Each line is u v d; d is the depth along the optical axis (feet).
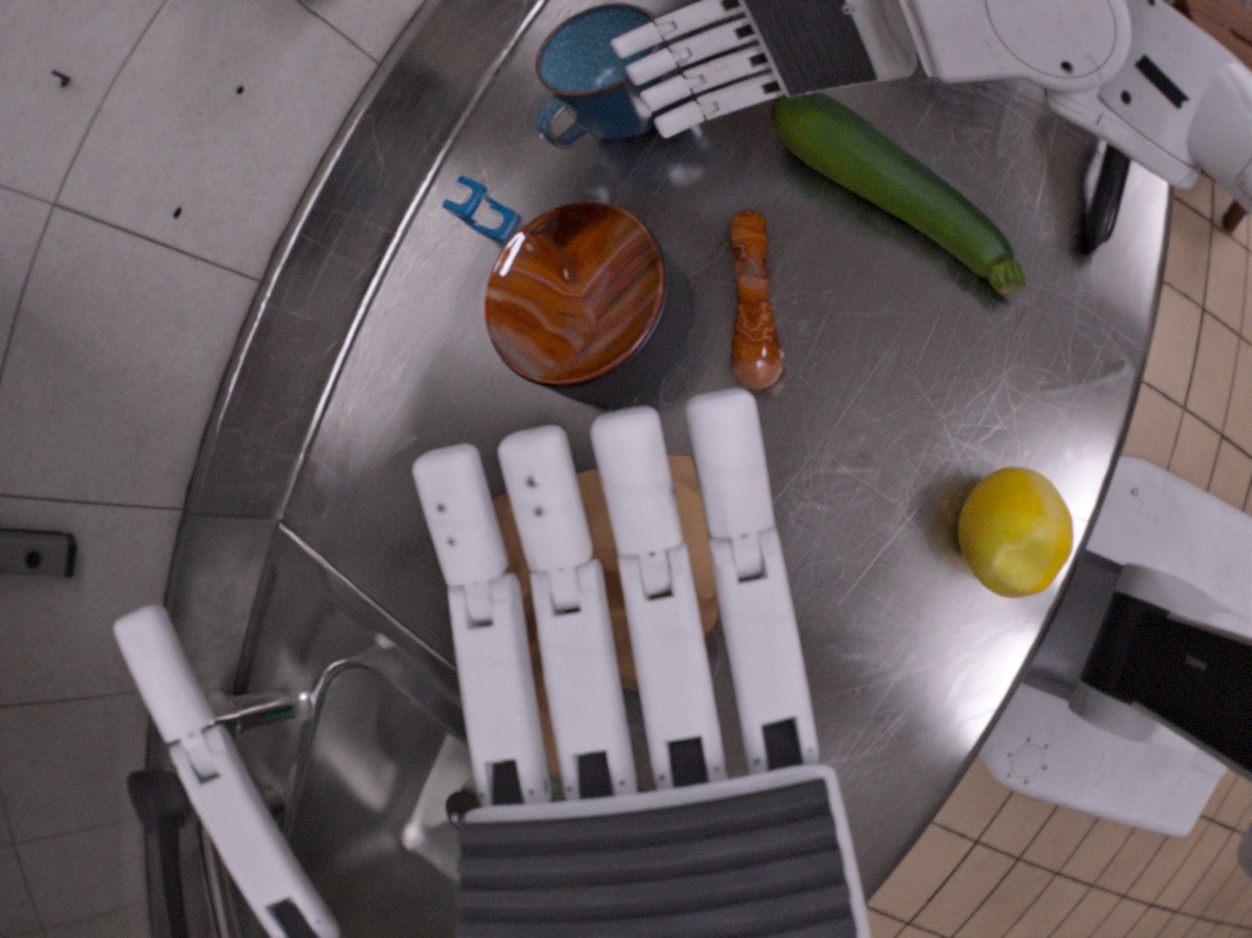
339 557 1.652
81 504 1.134
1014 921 2.966
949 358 1.157
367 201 1.532
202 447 1.439
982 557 0.895
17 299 0.796
